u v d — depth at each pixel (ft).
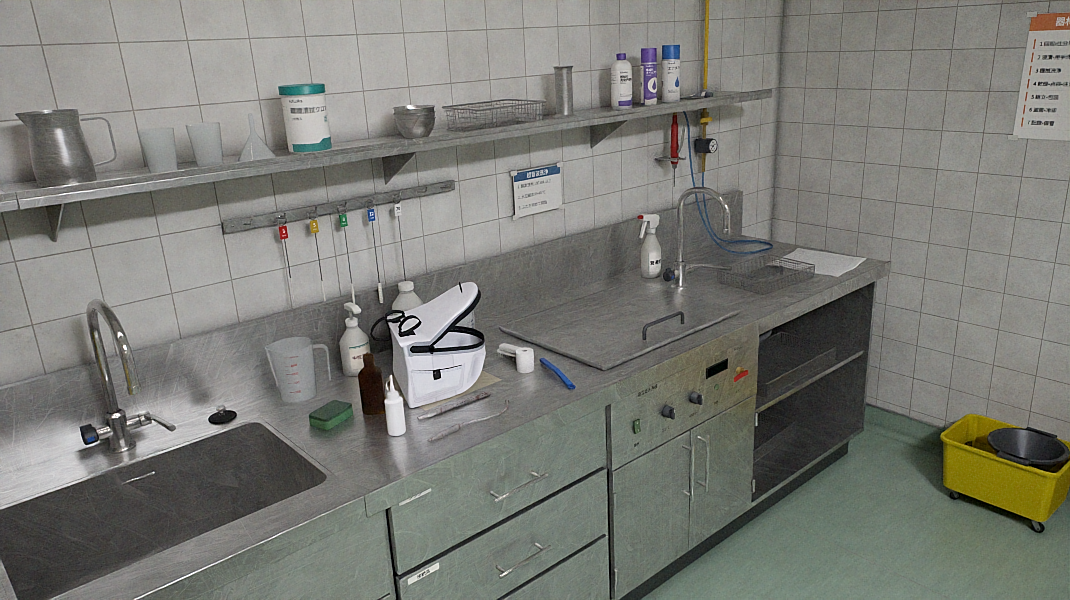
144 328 6.542
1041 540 9.355
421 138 6.954
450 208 8.305
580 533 7.291
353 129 7.391
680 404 7.915
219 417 6.699
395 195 7.641
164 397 6.676
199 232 6.668
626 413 7.370
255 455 6.730
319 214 7.266
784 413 11.506
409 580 6.034
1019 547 9.247
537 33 8.581
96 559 6.057
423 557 6.081
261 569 5.177
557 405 6.698
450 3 7.794
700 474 8.428
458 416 6.583
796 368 9.754
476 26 8.048
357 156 6.584
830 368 10.173
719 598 8.606
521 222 8.996
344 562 5.601
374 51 7.367
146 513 6.236
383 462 5.927
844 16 10.798
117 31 5.976
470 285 7.017
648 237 9.851
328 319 7.531
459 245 8.484
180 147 6.431
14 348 5.971
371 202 7.593
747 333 8.287
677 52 9.356
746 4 10.851
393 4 7.396
